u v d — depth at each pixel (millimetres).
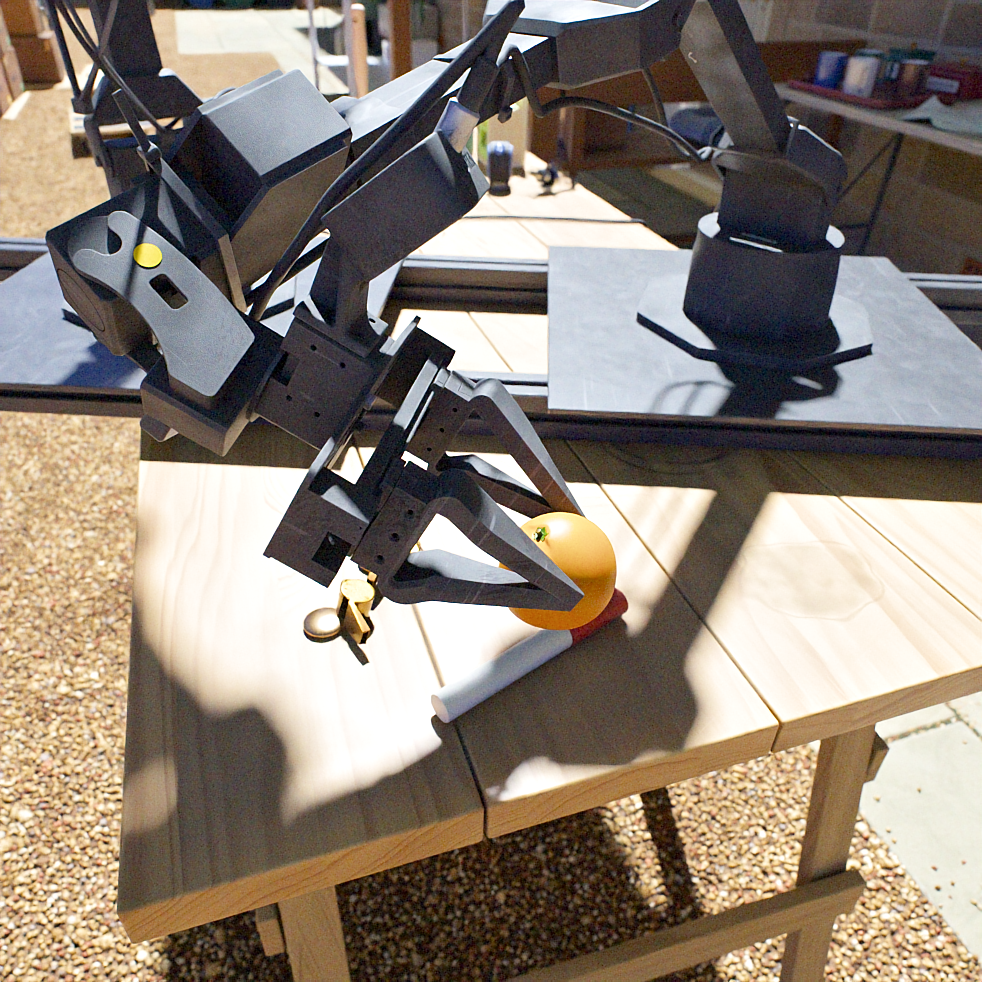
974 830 1201
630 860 1157
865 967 1046
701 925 784
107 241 281
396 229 252
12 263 893
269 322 715
